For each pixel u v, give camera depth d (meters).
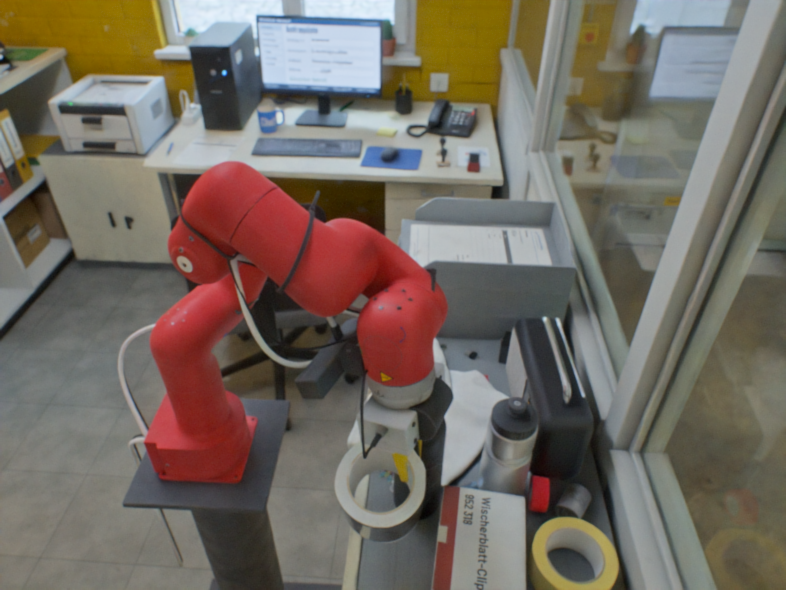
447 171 2.284
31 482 2.031
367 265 0.624
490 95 2.841
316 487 2.024
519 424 0.828
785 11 0.546
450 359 1.199
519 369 1.016
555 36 1.616
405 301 0.601
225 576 1.114
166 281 2.945
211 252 0.644
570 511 0.925
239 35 2.468
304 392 0.649
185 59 2.834
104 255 2.959
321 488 2.021
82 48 2.835
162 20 2.797
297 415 2.274
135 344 2.582
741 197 0.649
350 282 0.598
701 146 0.685
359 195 3.221
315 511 1.952
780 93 0.579
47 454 2.123
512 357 1.074
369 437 0.649
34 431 2.204
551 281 1.143
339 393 2.364
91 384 2.393
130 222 2.821
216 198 0.586
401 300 0.601
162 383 2.400
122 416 2.264
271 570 1.173
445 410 0.663
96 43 2.816
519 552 0.805
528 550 0.880
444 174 2.264
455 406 1.051
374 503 0.940
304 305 0.606
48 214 2.958
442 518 0.844
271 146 2.413
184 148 2.433
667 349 0.806
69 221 2.847
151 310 2.766
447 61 2.758
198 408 0.860
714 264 0.704
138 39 2.791
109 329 2.658
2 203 2.552
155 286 2.912
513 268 1.131
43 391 2.362
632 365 0.872
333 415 2.275
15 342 2.586
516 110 2.128
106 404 2.310
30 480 2.038
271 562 1.164
